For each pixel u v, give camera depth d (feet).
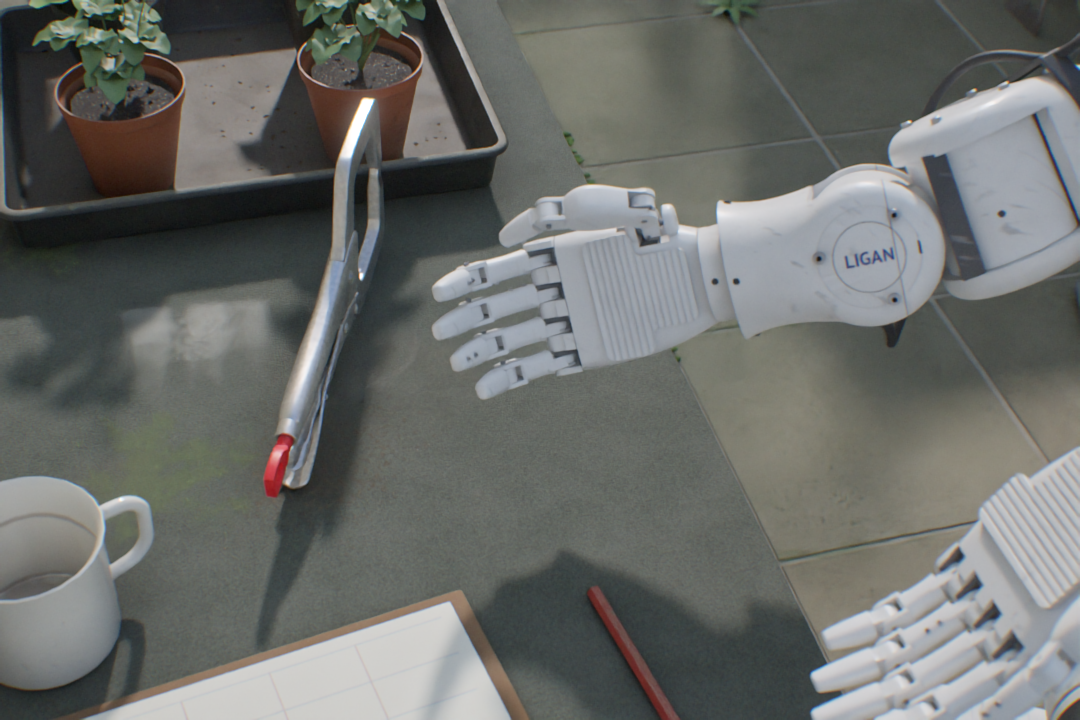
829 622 6.577
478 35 4.285
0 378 3.228
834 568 6.799
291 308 3.414
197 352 3.301
